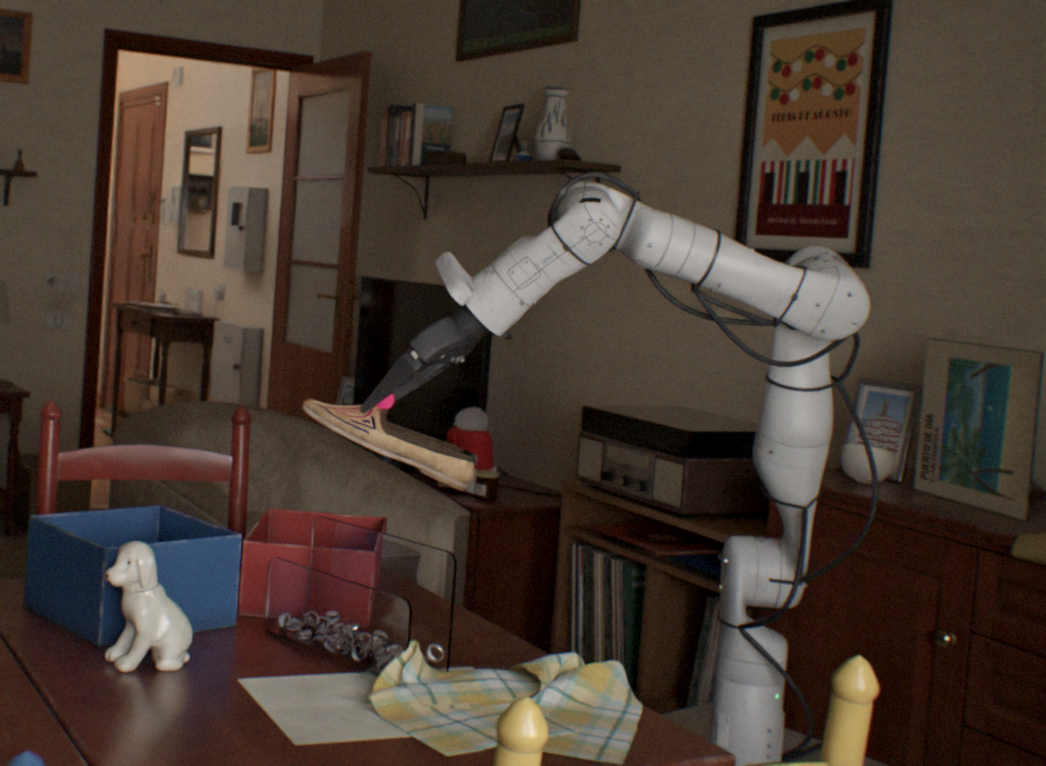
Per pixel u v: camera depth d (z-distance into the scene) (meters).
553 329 4.645
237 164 7.456
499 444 4.923
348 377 5.755
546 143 4.457
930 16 3.267
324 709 1.521
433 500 3.794
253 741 1.411
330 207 5.973
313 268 6.123
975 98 3.141
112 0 6.075
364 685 1.613
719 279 1.647
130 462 2.424
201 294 7.608
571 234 1.602
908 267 3.294
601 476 3.599
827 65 3.544
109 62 6.080
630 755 1.447
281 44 6.427
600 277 4.416
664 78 4.165
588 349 4.458
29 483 5.682
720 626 1.900
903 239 3.312
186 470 2.454
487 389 4.524
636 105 4.284
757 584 1.855
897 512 2.679
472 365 4.571
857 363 3.426
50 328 6.064
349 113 5.785
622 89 4.353
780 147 3.686
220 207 7.670
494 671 1.631
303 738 1.428
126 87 9.488
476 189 5.147
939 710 2.593
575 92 4.588
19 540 5.519
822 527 2.880
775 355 1.770
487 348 4.513
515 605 4.194
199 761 1.348
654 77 4.209
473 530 4.114
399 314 5.061
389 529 3.846
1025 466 2.597
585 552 3.750
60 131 6.020
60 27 5.987
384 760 1.384
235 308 7.388
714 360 3.906
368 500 3.901
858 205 3.429
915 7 3.309
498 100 5.031
